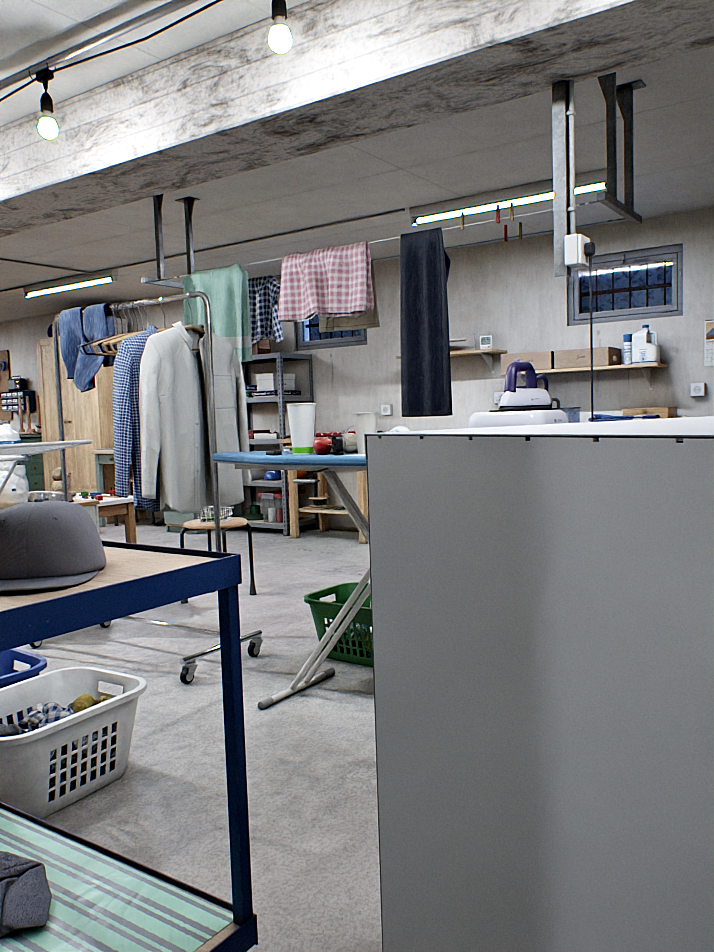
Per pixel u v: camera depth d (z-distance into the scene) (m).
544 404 2.347
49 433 8.426
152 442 3.005
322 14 2.388
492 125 3.537
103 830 2.010
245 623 3.984
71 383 8.147
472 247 6.134
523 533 1.048
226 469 3.356
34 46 2.656
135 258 6.172
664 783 0.892
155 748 2.502
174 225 5.165
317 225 5.294
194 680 3.140
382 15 2.273
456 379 6.304
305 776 2.273
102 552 1.268
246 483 3.424
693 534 0.840
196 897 1.425
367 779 2.242
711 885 0.851
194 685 3.081
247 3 2.425
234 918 1.346
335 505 6.823
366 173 4.183
